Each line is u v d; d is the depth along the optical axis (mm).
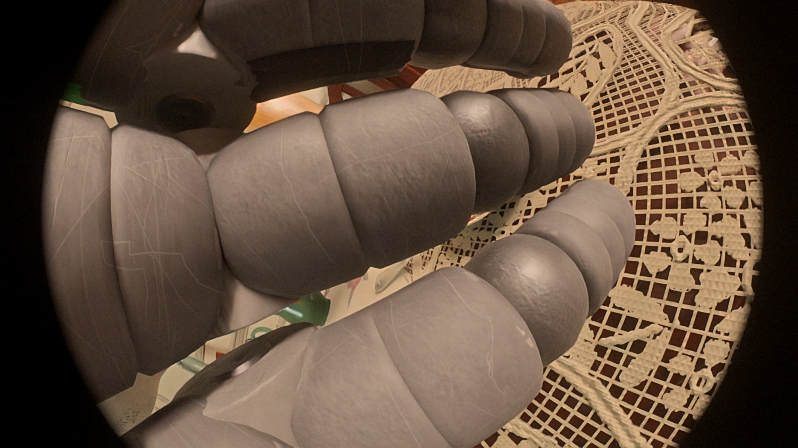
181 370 672
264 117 126
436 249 107
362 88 1101
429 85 275
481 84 128
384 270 151
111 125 462
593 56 51
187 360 598
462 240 91
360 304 173
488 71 124
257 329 369
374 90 1128
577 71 55
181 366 559
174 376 638
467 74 169
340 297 245
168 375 616
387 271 145
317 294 276
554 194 56
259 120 125
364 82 1104
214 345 797
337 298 258
